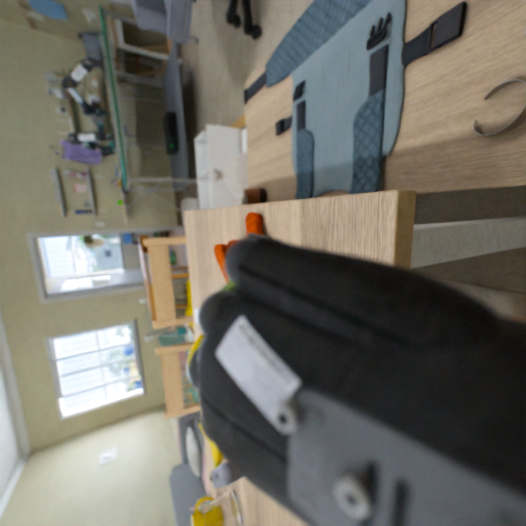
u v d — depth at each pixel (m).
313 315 0.063
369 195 0.224
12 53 3.359
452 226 0.306
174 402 1.346
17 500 3.437
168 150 3.206
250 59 1.853
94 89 3.752
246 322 0.073
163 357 1.268
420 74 0.449
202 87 2.842
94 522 3.126
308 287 0.064
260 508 0.561
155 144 4.133
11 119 3.429
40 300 3.832
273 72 0.824
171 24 1.503
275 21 1.542
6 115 3.405
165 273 1.181
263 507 0.544
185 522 2.849
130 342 4.531
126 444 4.105
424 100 0.447
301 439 0.059
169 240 1.170
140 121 4.017
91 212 3.858
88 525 3.103
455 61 0.404
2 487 3.471
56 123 3.622
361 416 0.051
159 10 1.507
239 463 0.079
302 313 0.065
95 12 3.114
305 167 0.734
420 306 0.053
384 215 0.213
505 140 0.363
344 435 0.053
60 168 3.711
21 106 3.452
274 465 0.068
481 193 0.761
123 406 4.613
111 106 2.520
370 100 0.525
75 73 2.510
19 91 3.426
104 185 3.977
